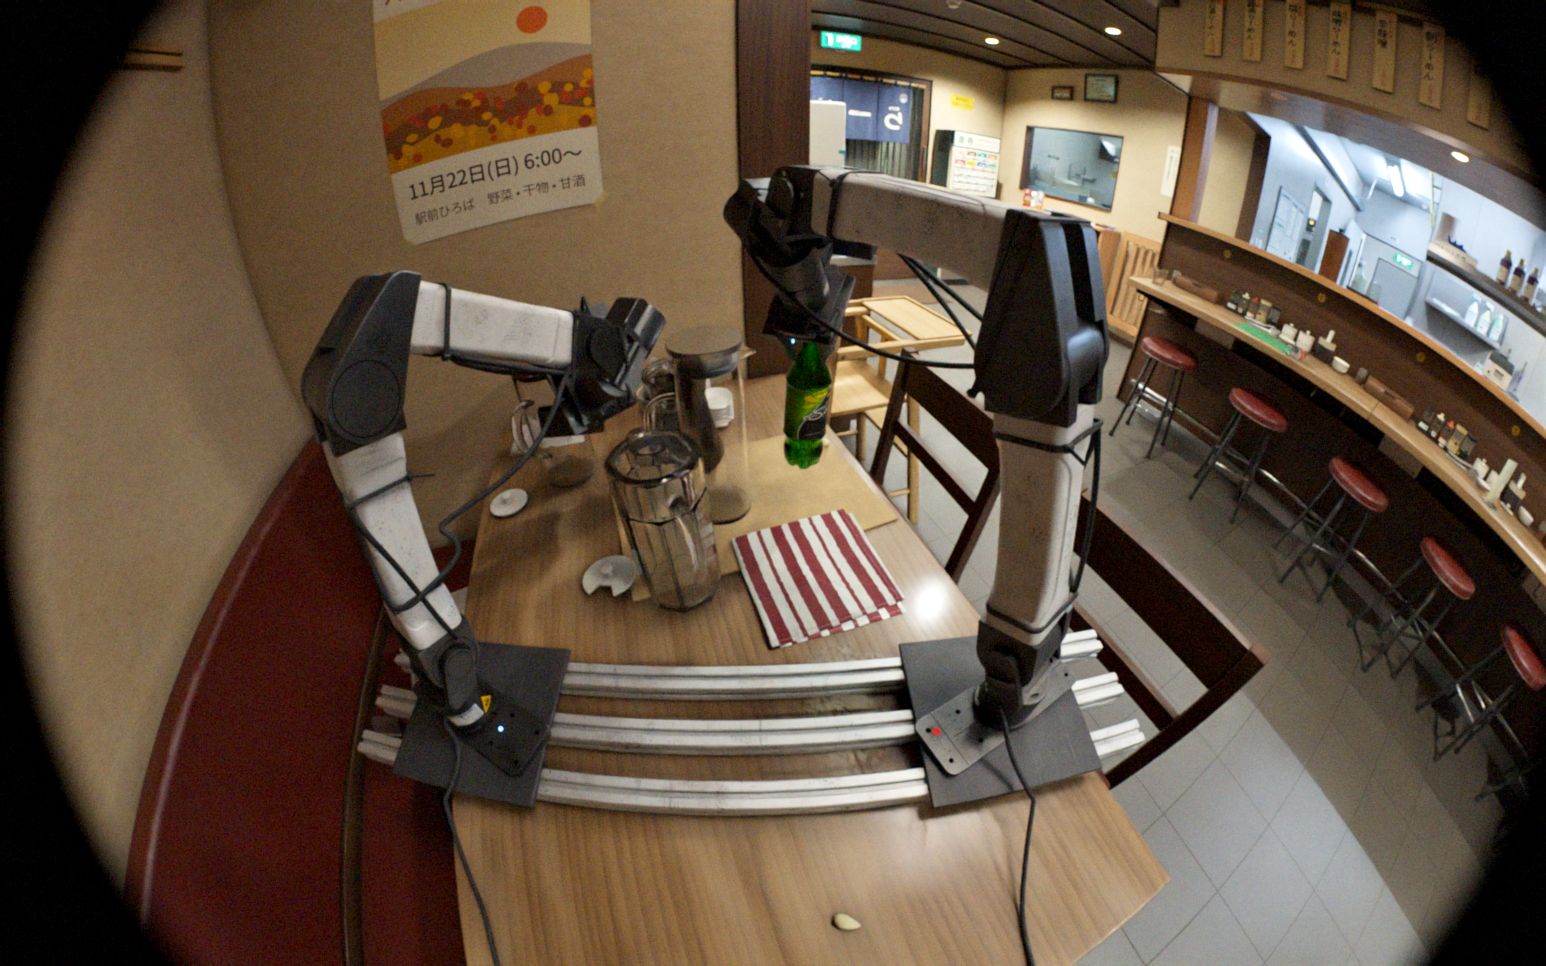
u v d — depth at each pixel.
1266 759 0.868
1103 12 1.601
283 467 0.642
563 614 0.591
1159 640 1.289
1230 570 1.499
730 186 0.869
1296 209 2.163
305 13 0.286
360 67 0.424
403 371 0.262
